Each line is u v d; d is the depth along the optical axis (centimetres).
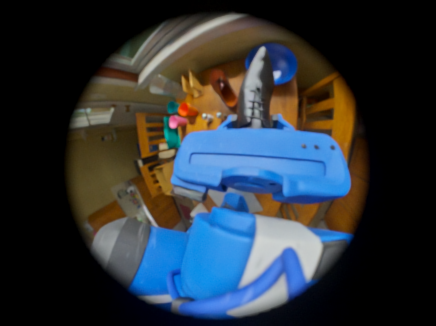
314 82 34.2
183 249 8.4
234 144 9.2
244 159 8.3
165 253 6.8
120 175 152.6
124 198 159.4
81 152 73.3
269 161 7.4
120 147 148.1
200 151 10.3
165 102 81.7
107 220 100.2
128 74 28.2
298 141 7.0
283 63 22.3
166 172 80.7
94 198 95.8
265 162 7.5
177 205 266.8
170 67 33.2
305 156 6.2
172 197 251.4
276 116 10.5
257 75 10.9
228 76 36.4
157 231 9.0
